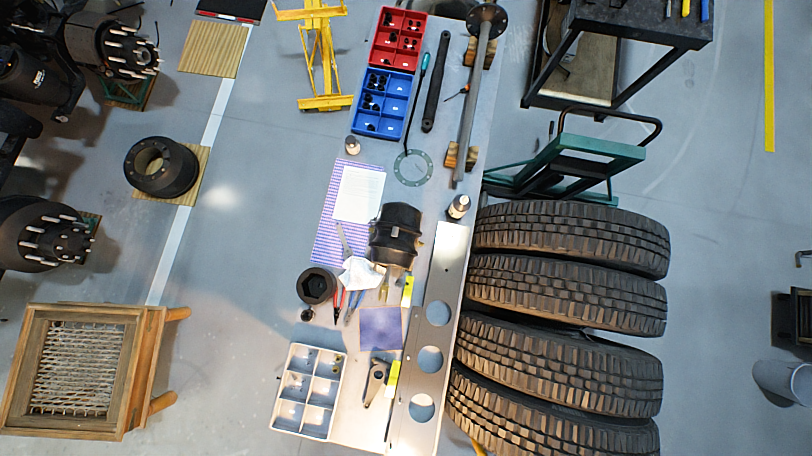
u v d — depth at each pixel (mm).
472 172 1545
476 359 1496
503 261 1540
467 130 1445
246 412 2183
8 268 1753
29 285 2346
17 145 1902
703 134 2552
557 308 1337
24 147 2548
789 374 1997
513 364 1363
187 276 2355
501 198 2458
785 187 2468
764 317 2289
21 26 2028
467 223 1498
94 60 1965
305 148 2540
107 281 2350
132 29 2034
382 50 1662
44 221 1821
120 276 2356
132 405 1833
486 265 1605
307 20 2209
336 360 1373
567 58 2411
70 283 2348
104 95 2579
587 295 1318
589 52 2467
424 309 1379
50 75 1977
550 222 1440
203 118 2590
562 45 1924
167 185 2283
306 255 2381
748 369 2225
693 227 2412
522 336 1384
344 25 2748
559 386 1270
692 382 2210
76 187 2485
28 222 1747
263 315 2302
